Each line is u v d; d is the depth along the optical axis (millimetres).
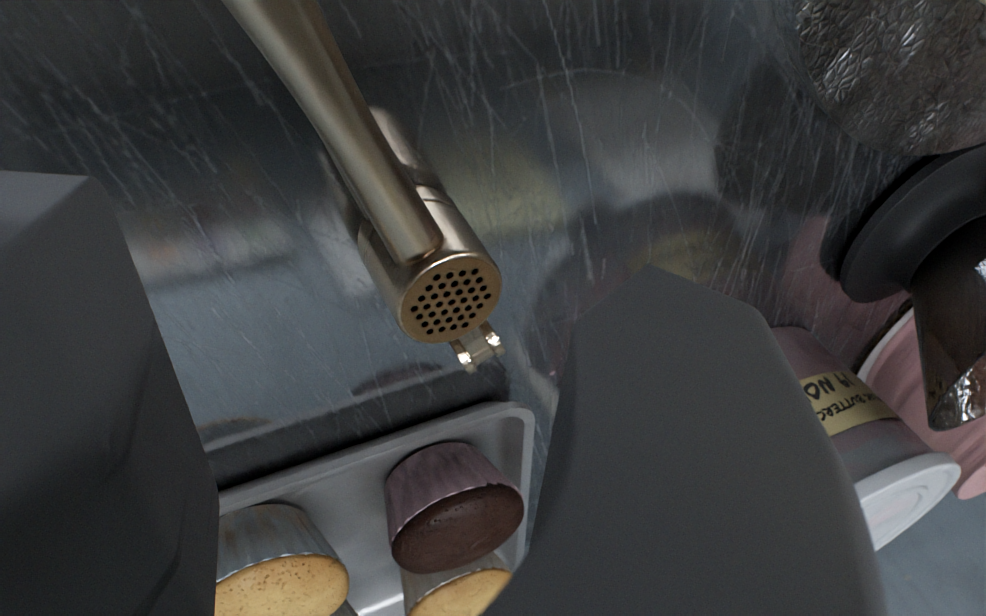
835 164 285
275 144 176
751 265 317
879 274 347
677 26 200
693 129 235
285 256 203
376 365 259
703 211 271
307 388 252
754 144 254
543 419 344
